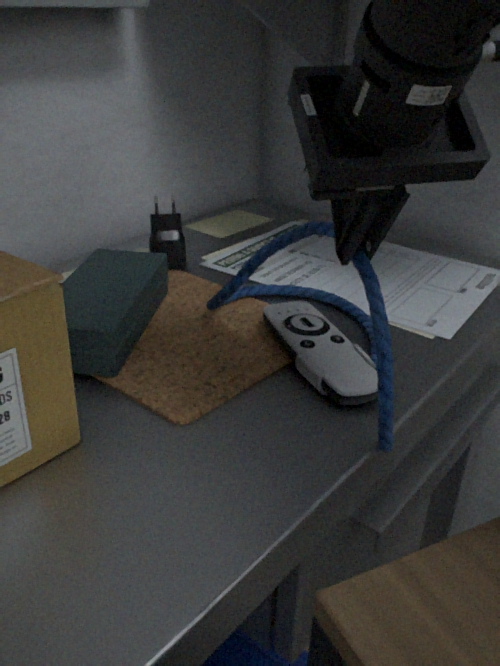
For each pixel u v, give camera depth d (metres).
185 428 0.452
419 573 0.294
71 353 0.495
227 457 0.425
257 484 0.402
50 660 0.288
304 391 0.500
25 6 0.550
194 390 0.490
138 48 0.734
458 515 0.927
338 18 0.818
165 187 0.843
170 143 0.824
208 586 0.330
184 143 0.844
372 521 0.462
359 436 0.450
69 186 0.721
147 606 0.317
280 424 0.460
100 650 0.294
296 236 0.472
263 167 0.986
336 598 0.281
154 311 0.600
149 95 0.770
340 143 0.350
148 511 0.377
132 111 0.758
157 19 0.742
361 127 0.334
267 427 0.456
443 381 0.523
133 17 0.714
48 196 0.703
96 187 0.752
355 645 0.260
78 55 0.674
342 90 0.345
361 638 0.263
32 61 0.635
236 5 0.837
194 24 0.790
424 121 0.321
